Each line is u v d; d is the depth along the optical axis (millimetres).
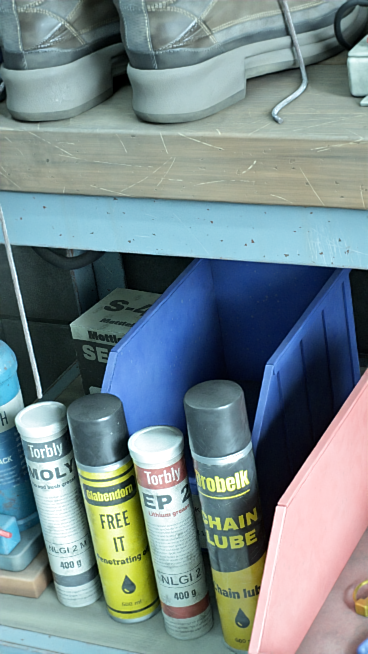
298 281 2096
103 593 1821
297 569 1535
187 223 1368
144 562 1737
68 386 2287
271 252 1344
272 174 1292
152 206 1376
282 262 1344
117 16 1416
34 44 1352
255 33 1362
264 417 1822
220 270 2140
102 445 1654
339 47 1436
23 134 1387
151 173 1345
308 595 1568
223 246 1363
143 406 1983
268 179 1296
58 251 2440
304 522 1543
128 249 1412
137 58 1313
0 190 1432
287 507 1500
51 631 1771
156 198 1358
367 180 1254
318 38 1411
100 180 1374
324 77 1383
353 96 1327
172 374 2055
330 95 1338
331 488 1606
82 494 1761
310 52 1406
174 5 1283
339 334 2043
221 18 1321
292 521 1513
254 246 1348
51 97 1374
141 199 1378
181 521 1653
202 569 1700
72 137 1365
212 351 2168
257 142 1283
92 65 1393
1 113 1429
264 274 2114
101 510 1694
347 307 2052
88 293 2379
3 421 1808
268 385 1810
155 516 1649
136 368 1958
